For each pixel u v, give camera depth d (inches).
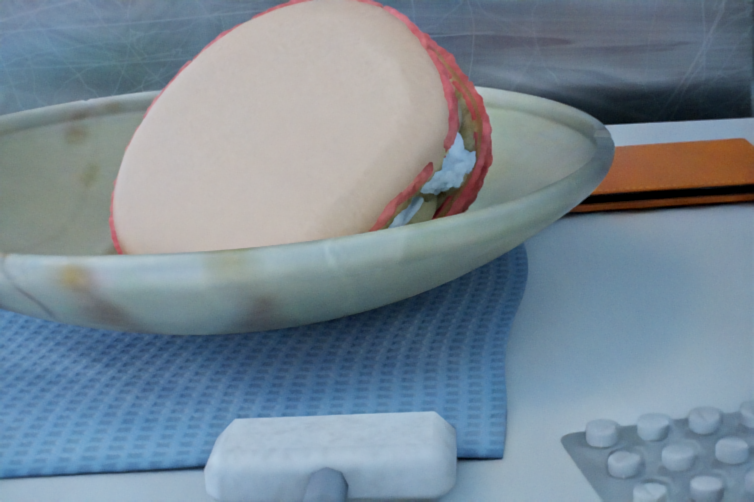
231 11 33.40
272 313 17.80
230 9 33.39
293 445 15.66
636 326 20.22
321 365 19.44
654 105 33.45
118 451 17.24
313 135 19.35
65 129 24.93
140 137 20.95
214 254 16.54
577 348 19.60
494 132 23.80
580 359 19.23
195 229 19.57
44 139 24.62
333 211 18.64
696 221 24.60
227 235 19.25
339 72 19.66
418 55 19.34
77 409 18.53
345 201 18.64
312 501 14.86
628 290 21.61
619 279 22.09
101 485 16.61
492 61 33.38
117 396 18.86
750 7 32.81
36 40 33.79
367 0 20.37
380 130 18.84
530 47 33.26
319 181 18.93
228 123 20.20
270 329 19.05
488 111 24.24
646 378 18.51
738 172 25.69
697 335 19.77
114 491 16.44
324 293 17.42
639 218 24.96
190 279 16.60
